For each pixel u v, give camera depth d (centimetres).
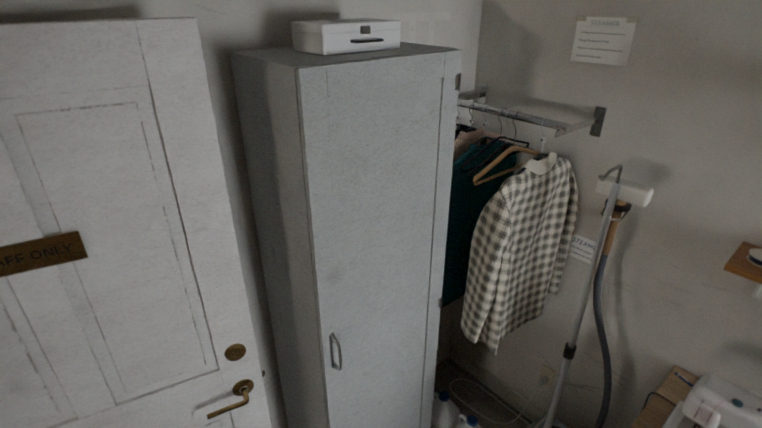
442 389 244.4
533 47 164.7
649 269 155.4
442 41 169.2
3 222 83.3
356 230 120.6
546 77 164.3
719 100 124.5
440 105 124.4
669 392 146.4
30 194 84.6
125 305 102.7
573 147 164.4
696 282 144.2
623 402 180.2
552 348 201.8
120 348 106.6
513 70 174.4
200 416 127.0
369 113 108.6
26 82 76.2
